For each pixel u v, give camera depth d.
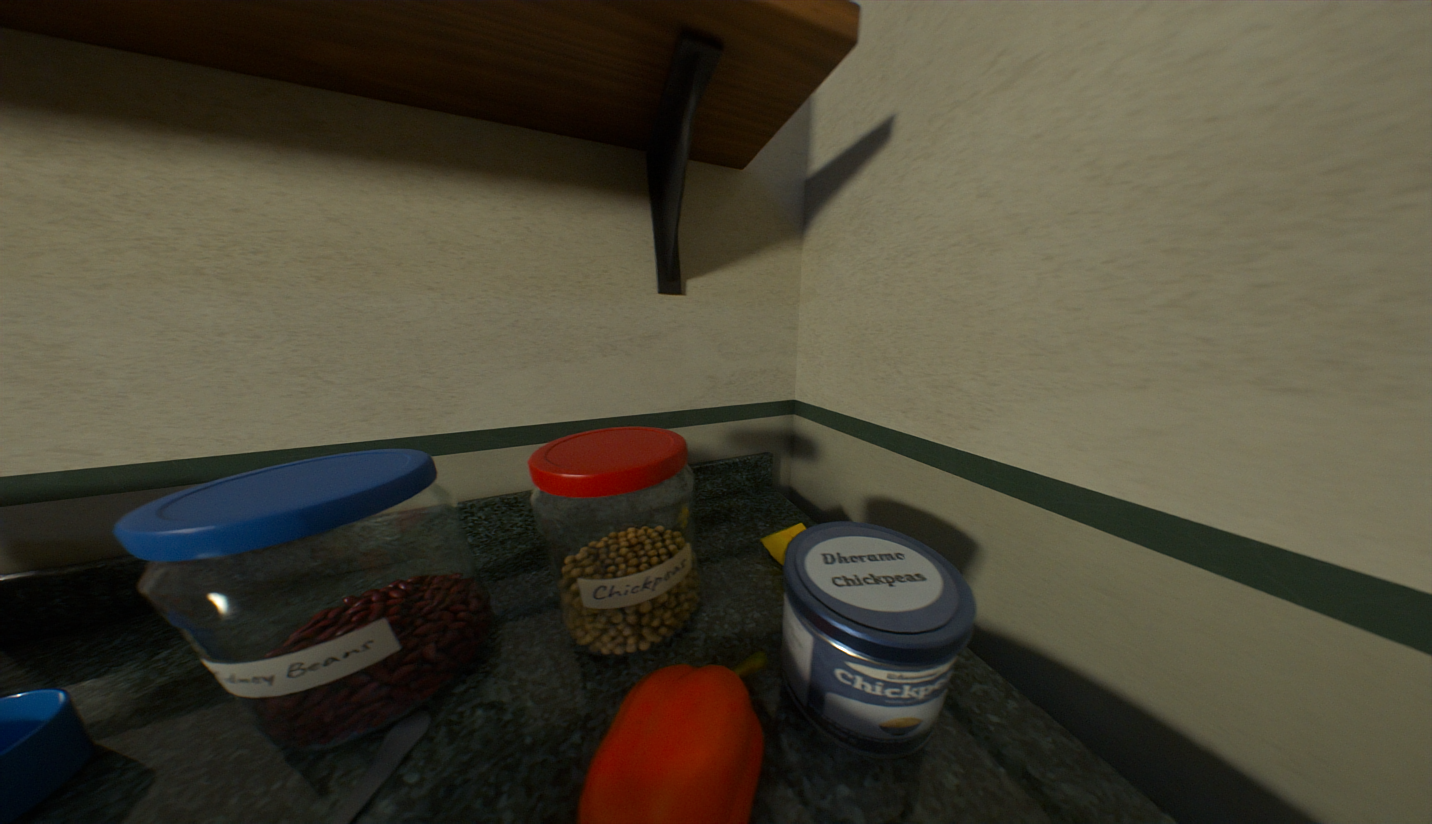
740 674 0.189
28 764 0.155
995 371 0.227
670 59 0.206
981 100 0.211
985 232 0.220
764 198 0.366
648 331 0.363
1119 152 0.162
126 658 0.231
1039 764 0.169
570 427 0.363
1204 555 0.157
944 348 0.258
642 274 0.342
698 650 0.232
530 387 0.336
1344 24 0.113
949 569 0.186
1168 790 0.180
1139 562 0.177
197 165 0.219
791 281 0.409
